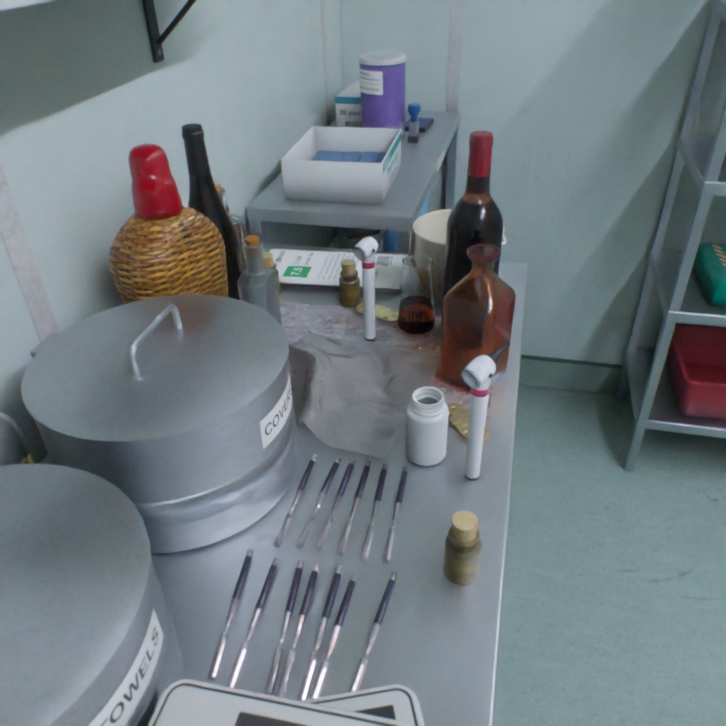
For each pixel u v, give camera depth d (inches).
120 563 17.85
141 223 31.14
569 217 76.89
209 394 24.02
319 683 21.27
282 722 17.59
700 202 58.03
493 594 24.22
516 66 69.14
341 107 65.95
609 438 81.59
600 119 70.17
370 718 17.60
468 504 27.90
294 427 28.77
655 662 57.45
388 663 22.11
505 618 61.32
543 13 65.87
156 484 23.82
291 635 23.05
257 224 51.26
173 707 17.98
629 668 57.06
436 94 72.55
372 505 27.98
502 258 81.72
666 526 69.89
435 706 20.88
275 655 22.15
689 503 72.48
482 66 69.89
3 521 19.12
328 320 40.59
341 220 49.34
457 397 33.88
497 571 25.05
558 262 80.33
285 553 26.00
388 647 22.58
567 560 66.57
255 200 51.56
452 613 23.61
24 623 16.34
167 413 23.17
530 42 67.58
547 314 84.67
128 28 34.41
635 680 56.17
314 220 49.86
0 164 26.98
